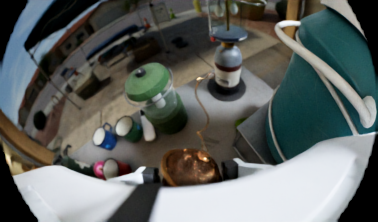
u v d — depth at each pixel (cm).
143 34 338.5
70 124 173.0
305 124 9.0
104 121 153.3
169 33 284.8
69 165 23.7
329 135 5.3
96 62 320.9
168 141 41.2
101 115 162.2
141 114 46.7
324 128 6.0
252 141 21.6
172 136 42.1
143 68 26.3
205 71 166.4
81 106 195.4
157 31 320.4
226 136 38.1
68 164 23.4
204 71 166.8
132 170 36.8
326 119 5.7
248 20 272.8
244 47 186.5
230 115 42.1
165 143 41.0
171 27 315.4
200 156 7.5
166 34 285.0
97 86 206.5
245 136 22.6
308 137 8.5
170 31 293.5
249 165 6.6
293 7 102.8
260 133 22.1
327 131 5.6
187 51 208.2
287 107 12.8
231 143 36.3
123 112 154.6
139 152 40.6
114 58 280.9
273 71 142.6
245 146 34.6
